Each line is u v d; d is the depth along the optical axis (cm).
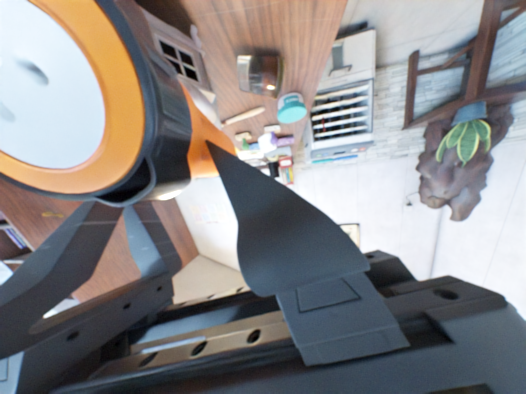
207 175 8.9
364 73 62.5
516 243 74.8
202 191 139.3
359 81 63.4
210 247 162.7
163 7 10.4
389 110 93.6
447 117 75.0
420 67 84.4
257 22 12.1
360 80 63.3
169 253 6.9
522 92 54.1
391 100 91.7
